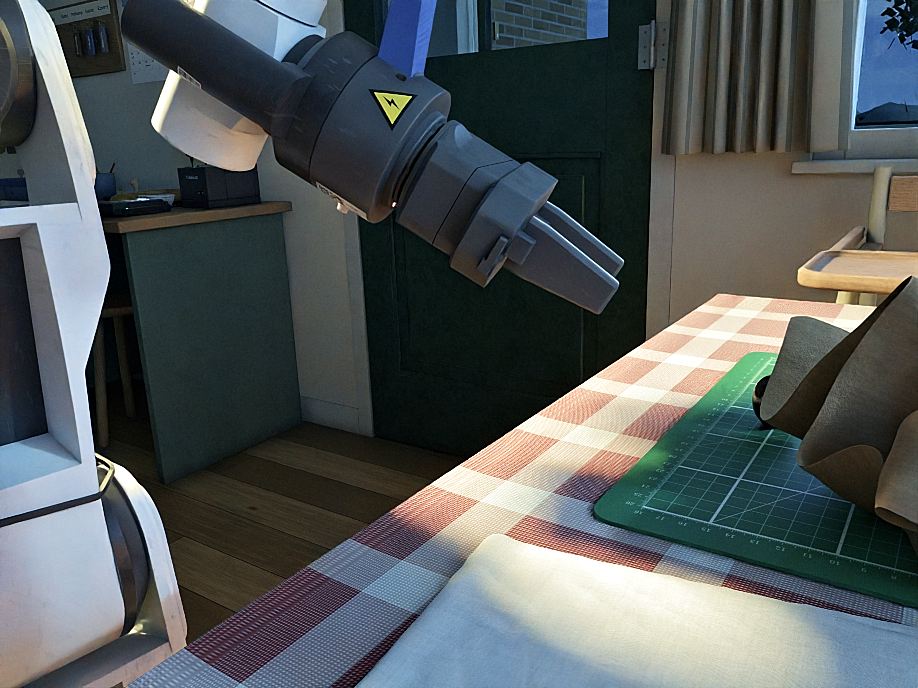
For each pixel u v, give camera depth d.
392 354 2.267
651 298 1.753
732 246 1.626
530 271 0.409
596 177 1.772
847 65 1.363
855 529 0.313
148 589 0.559
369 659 0.248
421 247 2.109
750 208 1.586
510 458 0.398
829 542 0.304
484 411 2.122
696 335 0.624
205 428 2.198
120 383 3.055
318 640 0.258
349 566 0.301
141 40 0.383
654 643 0.245
